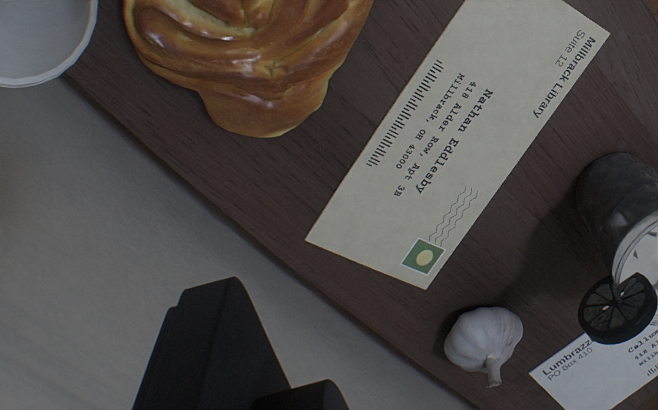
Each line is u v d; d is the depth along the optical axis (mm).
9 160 398
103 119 537
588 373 707
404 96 536
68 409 314
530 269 637
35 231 380
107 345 373
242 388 65
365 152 539
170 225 525
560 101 586
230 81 441
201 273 519
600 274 668
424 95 541
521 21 549
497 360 595
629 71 602
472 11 532
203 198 603
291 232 541
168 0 416
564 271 652
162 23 419
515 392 683
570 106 593
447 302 617
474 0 530
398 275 587
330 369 588
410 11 517
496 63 554
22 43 361
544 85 576
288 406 65
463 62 544
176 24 419
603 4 572
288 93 460
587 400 721
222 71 436
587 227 643
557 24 561
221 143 497
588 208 589
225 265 559
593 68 589
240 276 568
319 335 615
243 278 570
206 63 432
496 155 582
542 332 668
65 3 404
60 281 373
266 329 545
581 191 607
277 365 78
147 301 436
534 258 634
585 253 653
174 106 475
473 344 591
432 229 584
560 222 631
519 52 558
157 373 58
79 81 443
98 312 385
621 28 586
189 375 57
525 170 599
